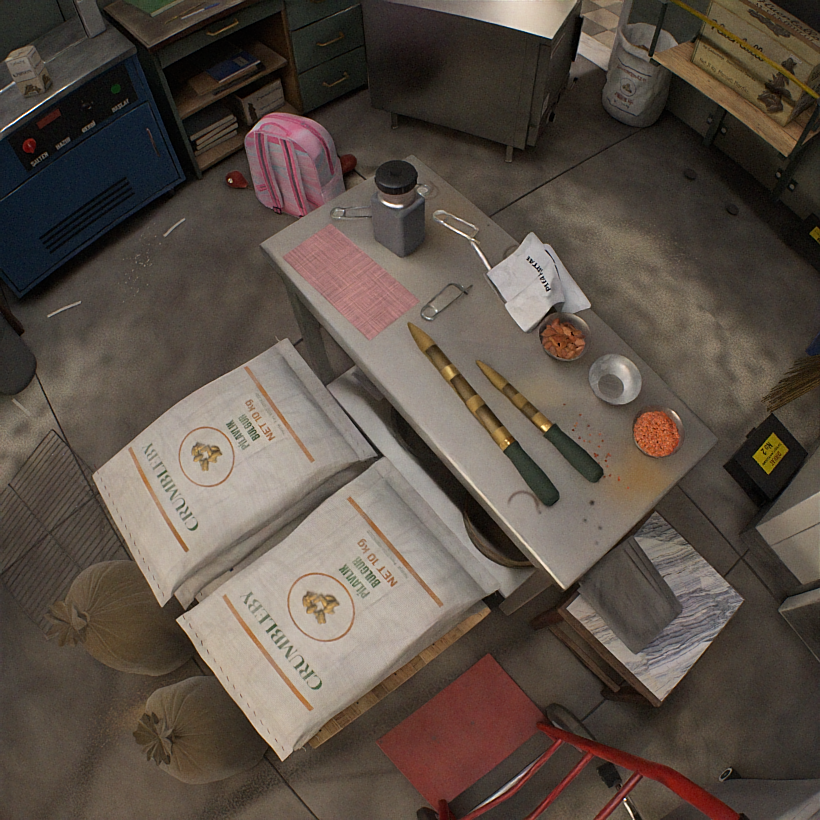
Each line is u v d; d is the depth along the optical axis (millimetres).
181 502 1210
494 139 2272
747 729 1574
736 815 552
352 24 2172
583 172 2362
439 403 1102
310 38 2107
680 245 2226
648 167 2386
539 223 2253
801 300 2143
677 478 1047
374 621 1128
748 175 2397
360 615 1130
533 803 1526
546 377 1120
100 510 1850
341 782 1555
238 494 1223
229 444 1257
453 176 2345
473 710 1627
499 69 1945
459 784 1545
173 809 1504
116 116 1774
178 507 1206
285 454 1250
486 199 2297
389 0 1831
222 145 2368
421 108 2271
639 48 2088
